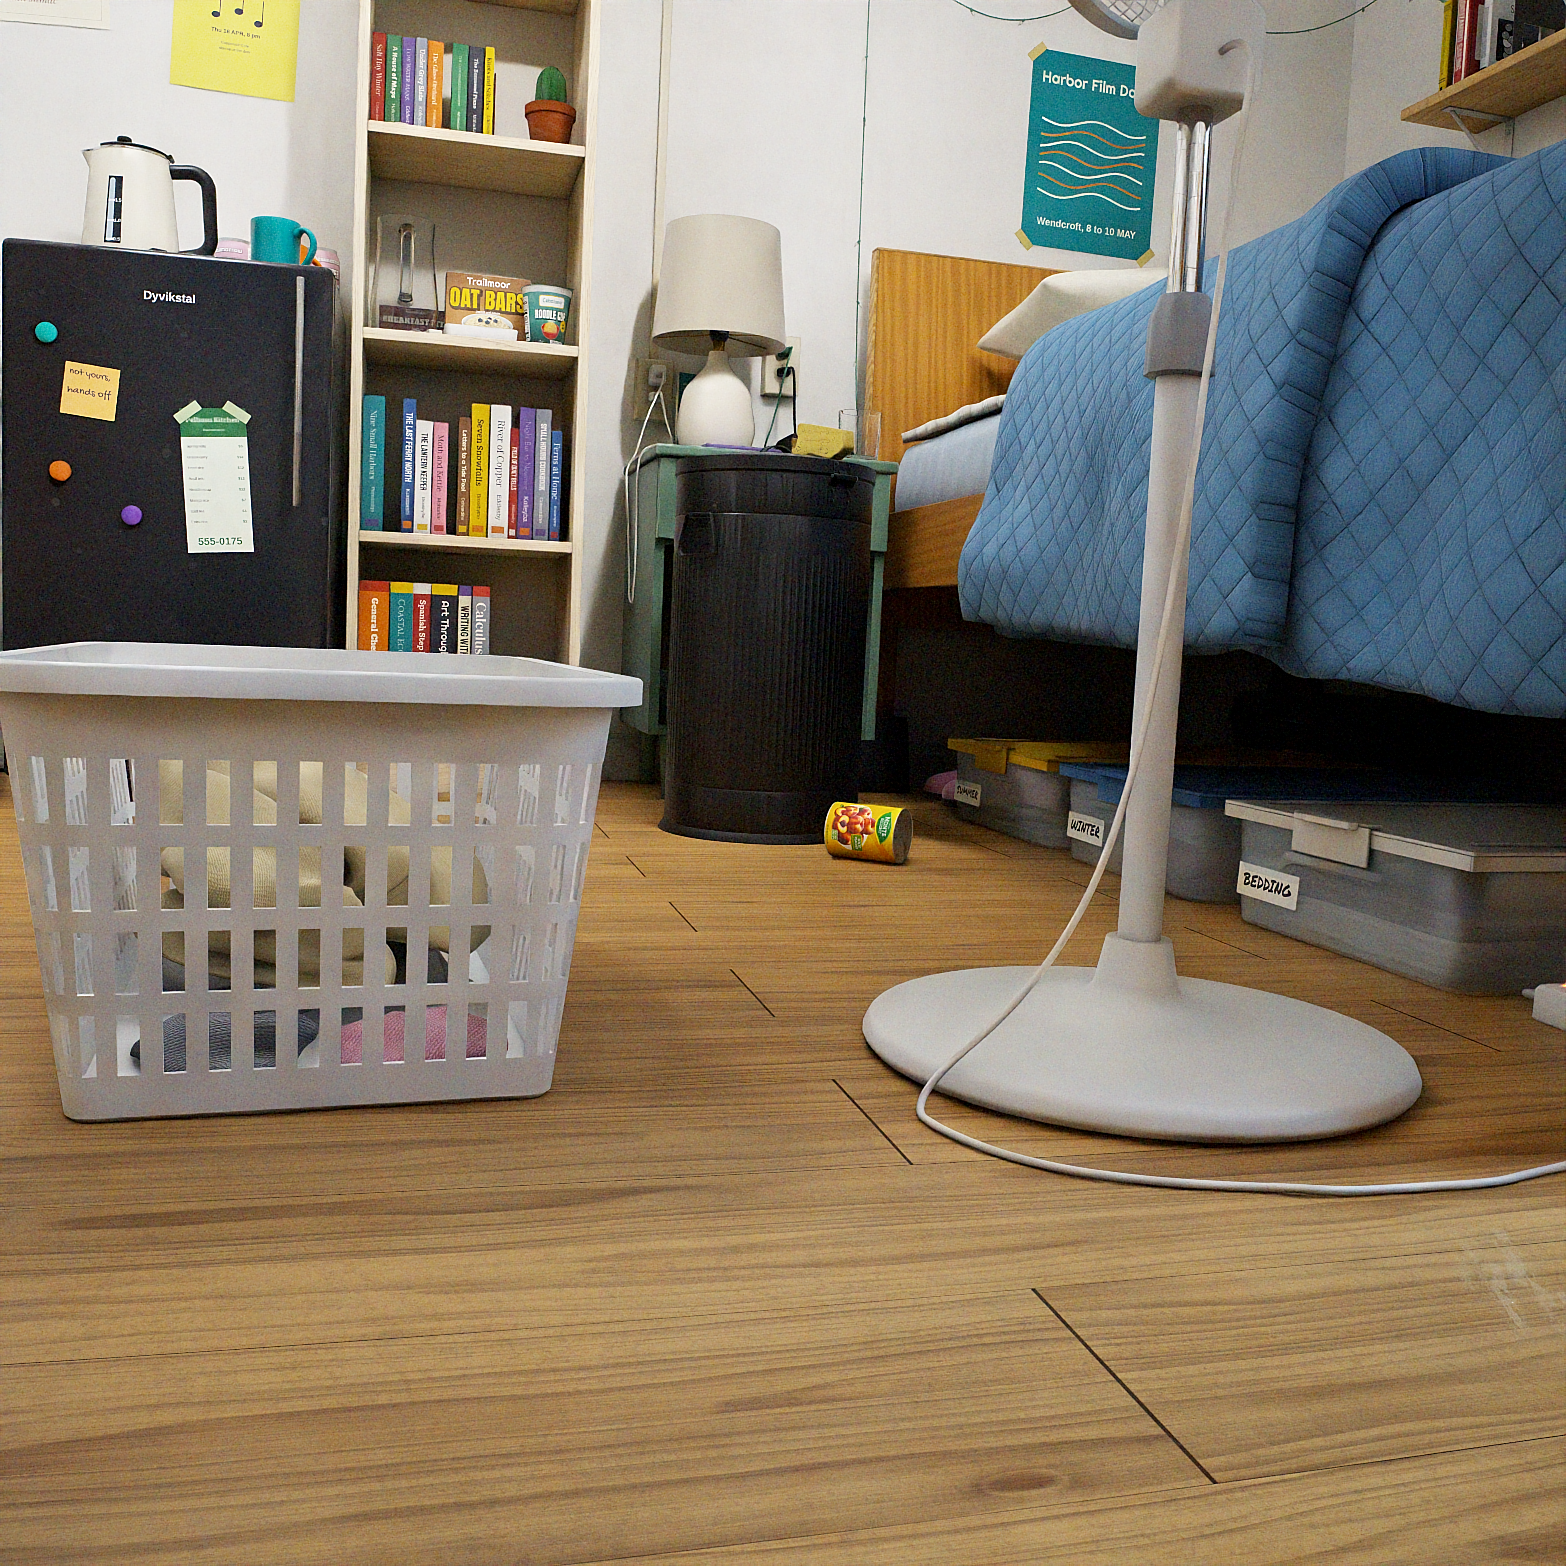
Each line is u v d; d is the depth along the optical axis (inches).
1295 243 53.93
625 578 109.54
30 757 30.38
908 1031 39.87
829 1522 18.94
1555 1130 36.50
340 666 51.91
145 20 98.04
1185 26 37.48
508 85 103.84
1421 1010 48.79
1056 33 114.82
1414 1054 43.20
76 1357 22.14
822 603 80.78
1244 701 106.59
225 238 97.78
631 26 106.39
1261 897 61.98
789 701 80.69
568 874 34.60
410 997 33.86
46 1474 19.06
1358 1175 32.74
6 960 46.72
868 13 110.31
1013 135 114.87
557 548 98.35
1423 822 58.39
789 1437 20.96
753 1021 43.74
